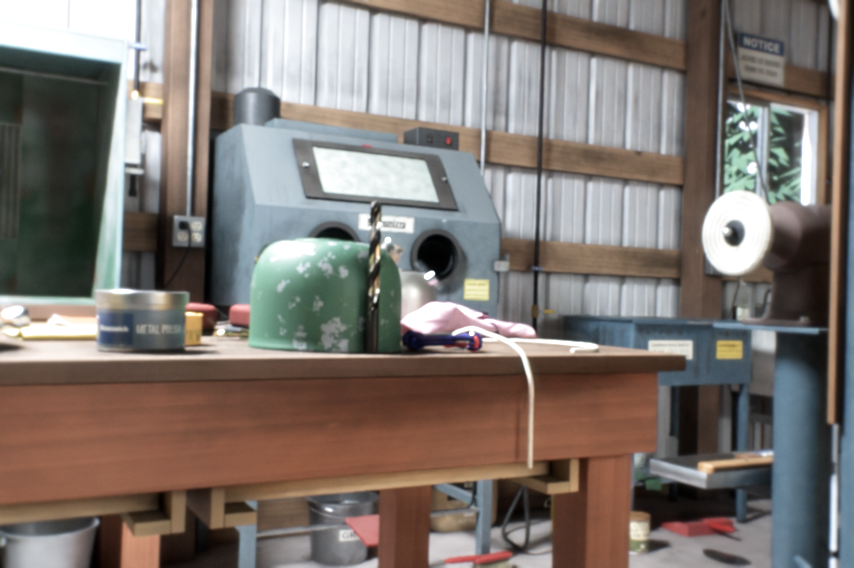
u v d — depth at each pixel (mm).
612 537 968
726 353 3700
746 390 3769
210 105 3179
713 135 4210
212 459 715
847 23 1320
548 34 3910
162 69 3136
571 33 3972
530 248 3865
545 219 3974
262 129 2839
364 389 781
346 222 2774
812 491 1558
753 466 1657
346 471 772
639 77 4219
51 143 2738
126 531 2470
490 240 3037
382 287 840
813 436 1560
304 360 751
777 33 4681
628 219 4187
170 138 2973
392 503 1374
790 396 1578
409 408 803
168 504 751
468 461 833
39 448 653
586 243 4083
